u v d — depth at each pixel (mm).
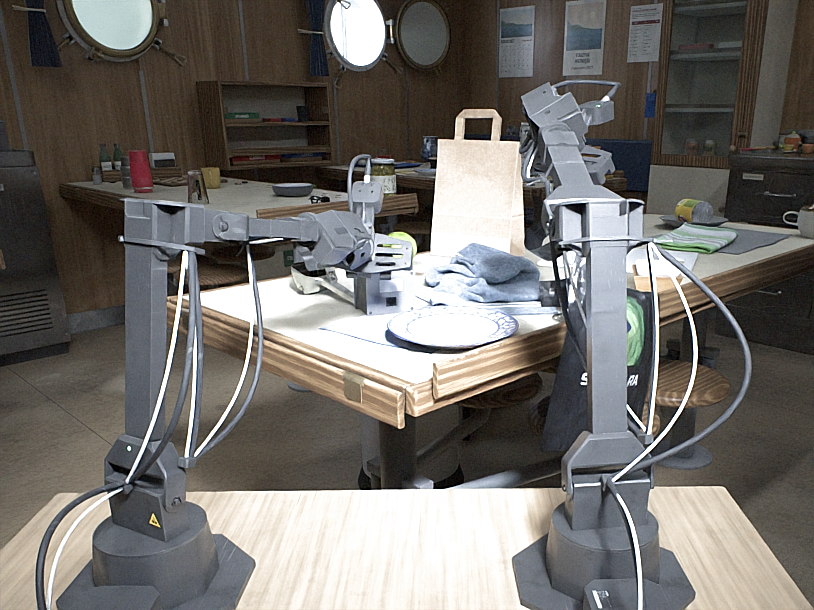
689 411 2433
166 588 822
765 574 913
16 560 936
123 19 3632
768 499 2255
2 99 3403
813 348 3549
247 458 2508
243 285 1592
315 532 1000
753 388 3143
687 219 2314
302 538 986
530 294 1443
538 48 4839
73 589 866
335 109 4657
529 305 1420
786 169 3382
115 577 809
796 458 2519
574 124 1001
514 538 987
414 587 886
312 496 1092
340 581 897
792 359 3505
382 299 1349
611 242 811
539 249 1251
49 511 1049
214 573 890
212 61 4040
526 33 4870
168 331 3888
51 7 3449
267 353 1232
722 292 1568
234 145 4239
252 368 3365
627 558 819
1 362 3372
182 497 827
